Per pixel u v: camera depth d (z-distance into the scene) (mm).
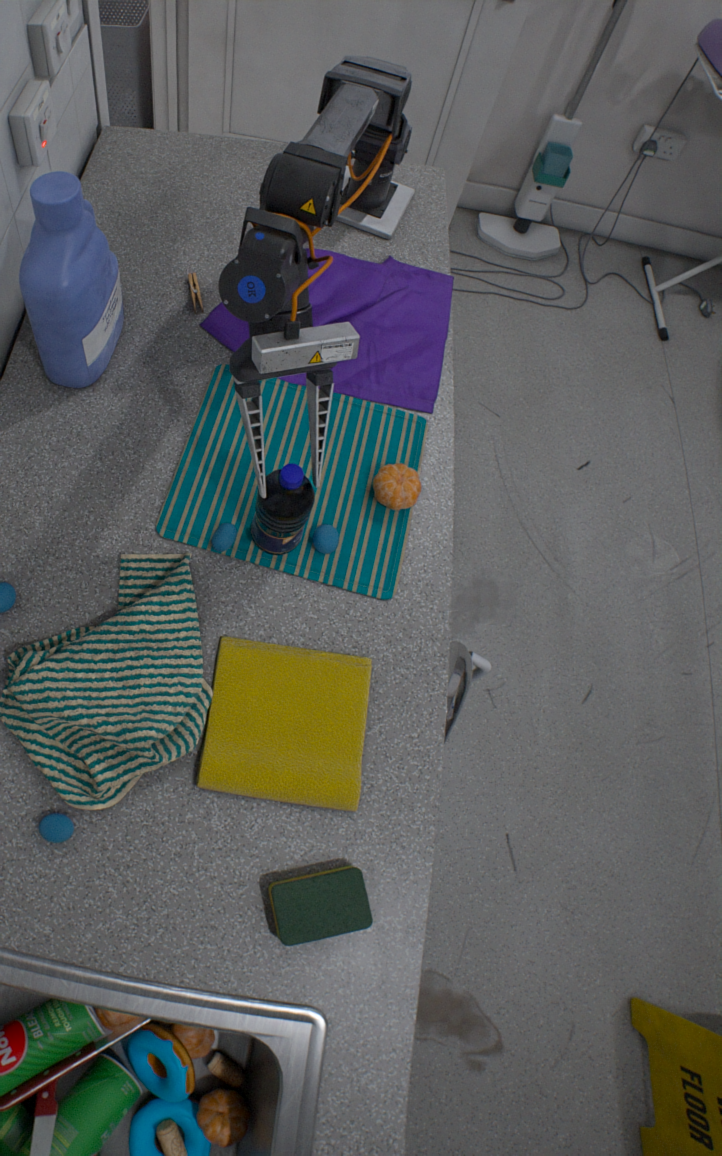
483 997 1330
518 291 2249
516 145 2168
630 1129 1205
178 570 825
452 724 1009
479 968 1359
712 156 1999
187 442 931
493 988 1338
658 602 1754
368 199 1103
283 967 649
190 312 1035
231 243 1101
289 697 777
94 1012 736
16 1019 691
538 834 1494
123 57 2218
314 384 699
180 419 951
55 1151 603
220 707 773
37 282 798
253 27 1915
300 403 959
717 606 1744
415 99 1975
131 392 970
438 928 1405
